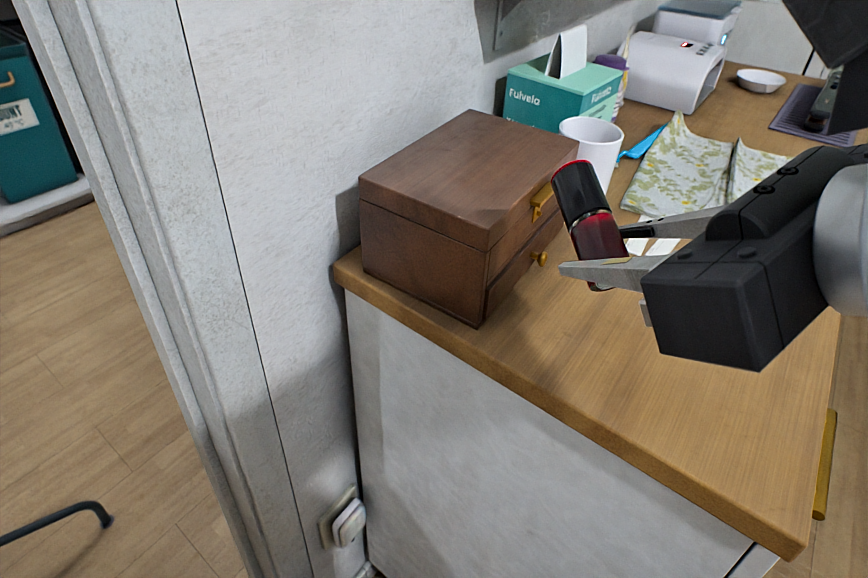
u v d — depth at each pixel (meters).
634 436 0.387
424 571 0.803
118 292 1.678
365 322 0.573
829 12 0.156
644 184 0.684
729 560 0.388
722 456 0.376
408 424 0.616
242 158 0.417
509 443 0.502
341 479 0.779
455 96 0.637
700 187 0.680
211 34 0.356
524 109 0.682
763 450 0.381
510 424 0.487
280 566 0.733
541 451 0.475
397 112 0.557
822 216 0.182
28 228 1.948
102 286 1.699
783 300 0.179
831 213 0.180
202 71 0.361
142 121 0.344
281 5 0.392
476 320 0.464
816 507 0.447
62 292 1.671
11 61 1.773
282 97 0.426
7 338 1.510
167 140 0.360
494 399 0.485
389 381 0.598
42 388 1.373
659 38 0.953
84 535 1.083
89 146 0.372
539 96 0.658
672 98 0.894
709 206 0.649
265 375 0.543
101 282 1.715
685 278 0.187
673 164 0.733
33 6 0.318
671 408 0.408
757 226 0.189
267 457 0.601
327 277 0.566
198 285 0.431
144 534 1.086
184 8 0.335
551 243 0.580
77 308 1.615
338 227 0.549
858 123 0.169
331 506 0.784
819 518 0.446
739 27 1.522
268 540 0.684
